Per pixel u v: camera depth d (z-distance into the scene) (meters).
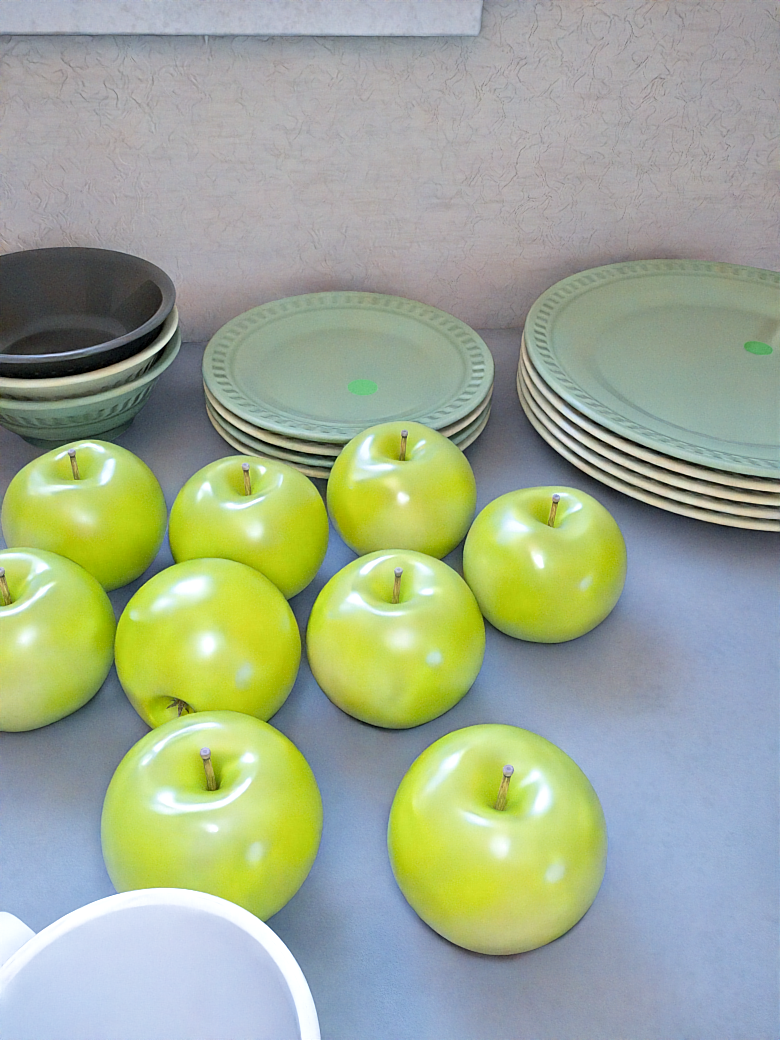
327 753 0.402
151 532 0.446
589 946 0.341
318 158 0.620
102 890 0.350
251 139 0.605
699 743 0.414
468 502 0.463
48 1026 0.235
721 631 0.468
